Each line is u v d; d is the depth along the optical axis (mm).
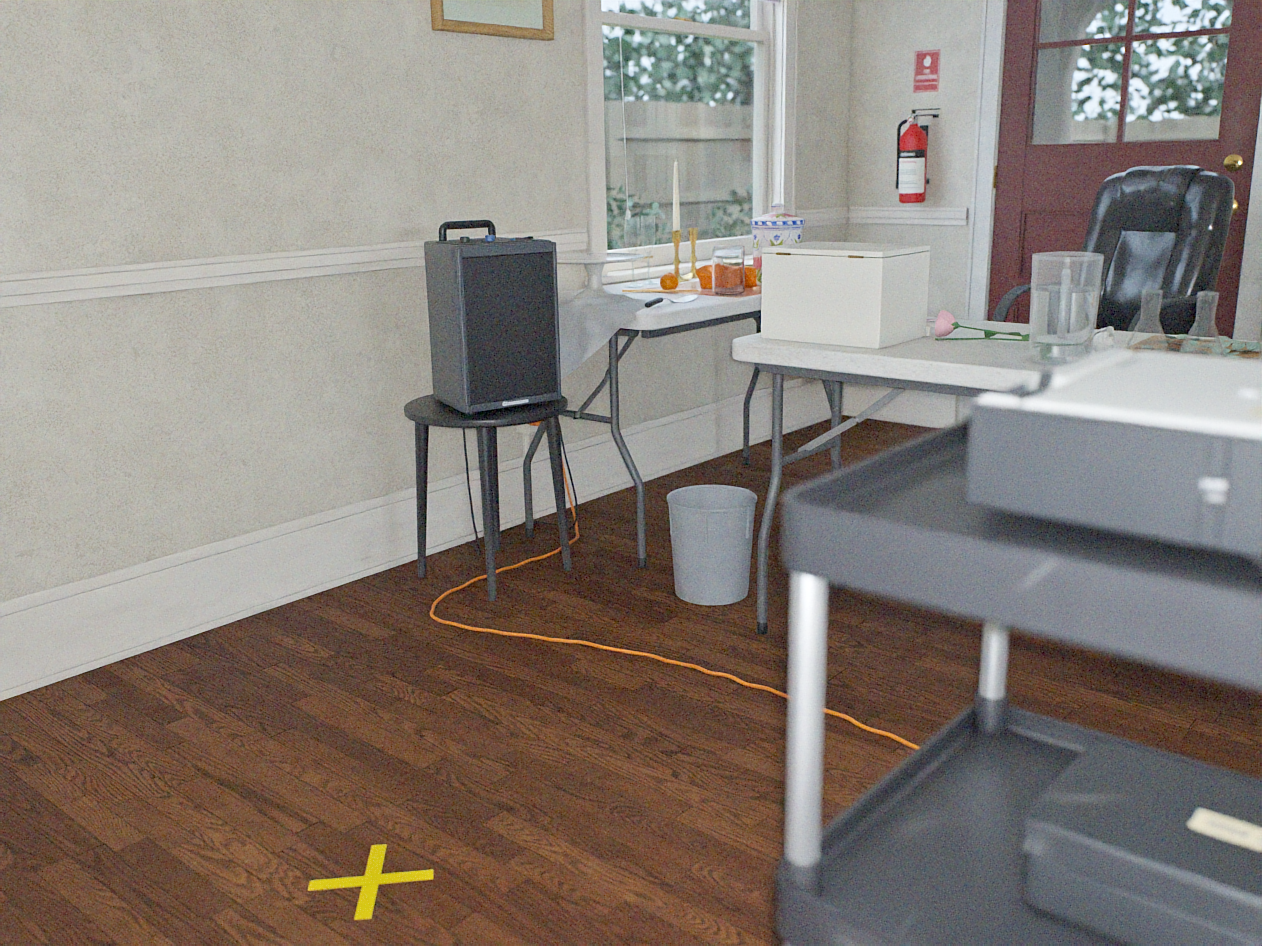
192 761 2259
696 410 4366
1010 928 945
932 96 4640
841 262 2425
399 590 3152
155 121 2616
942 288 4784
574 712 2429
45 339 2505
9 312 2440
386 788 2146
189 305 2747
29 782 2194
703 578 2977
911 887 1001
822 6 4610
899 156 4667
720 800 2083
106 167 2548
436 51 3187
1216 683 2502
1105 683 2512
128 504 2708
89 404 2601
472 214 3378
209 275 2753
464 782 2162
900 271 2430
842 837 1066
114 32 2516
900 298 2449
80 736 2369
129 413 2675
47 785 2181
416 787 2148
